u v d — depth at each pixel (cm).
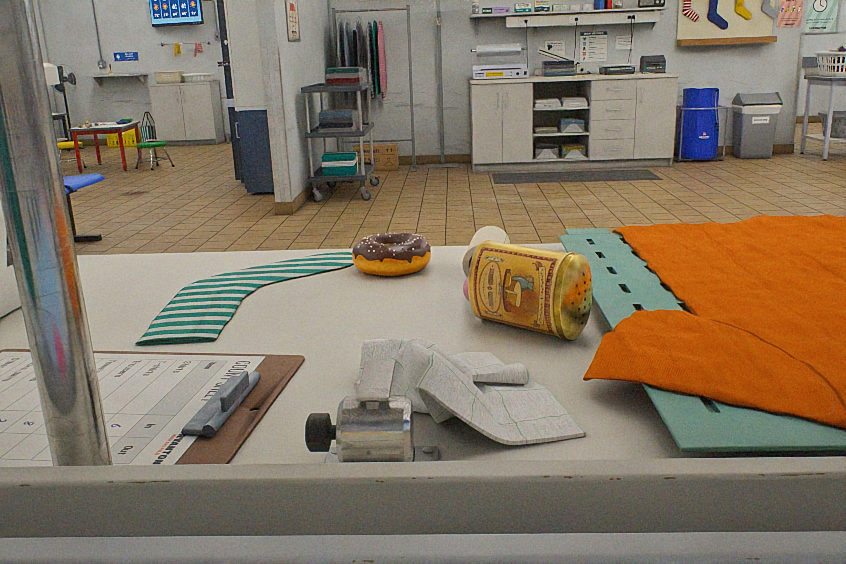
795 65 785.6
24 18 37.6
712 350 63.3
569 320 71.9
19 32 37.4
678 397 56.3
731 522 38.3
